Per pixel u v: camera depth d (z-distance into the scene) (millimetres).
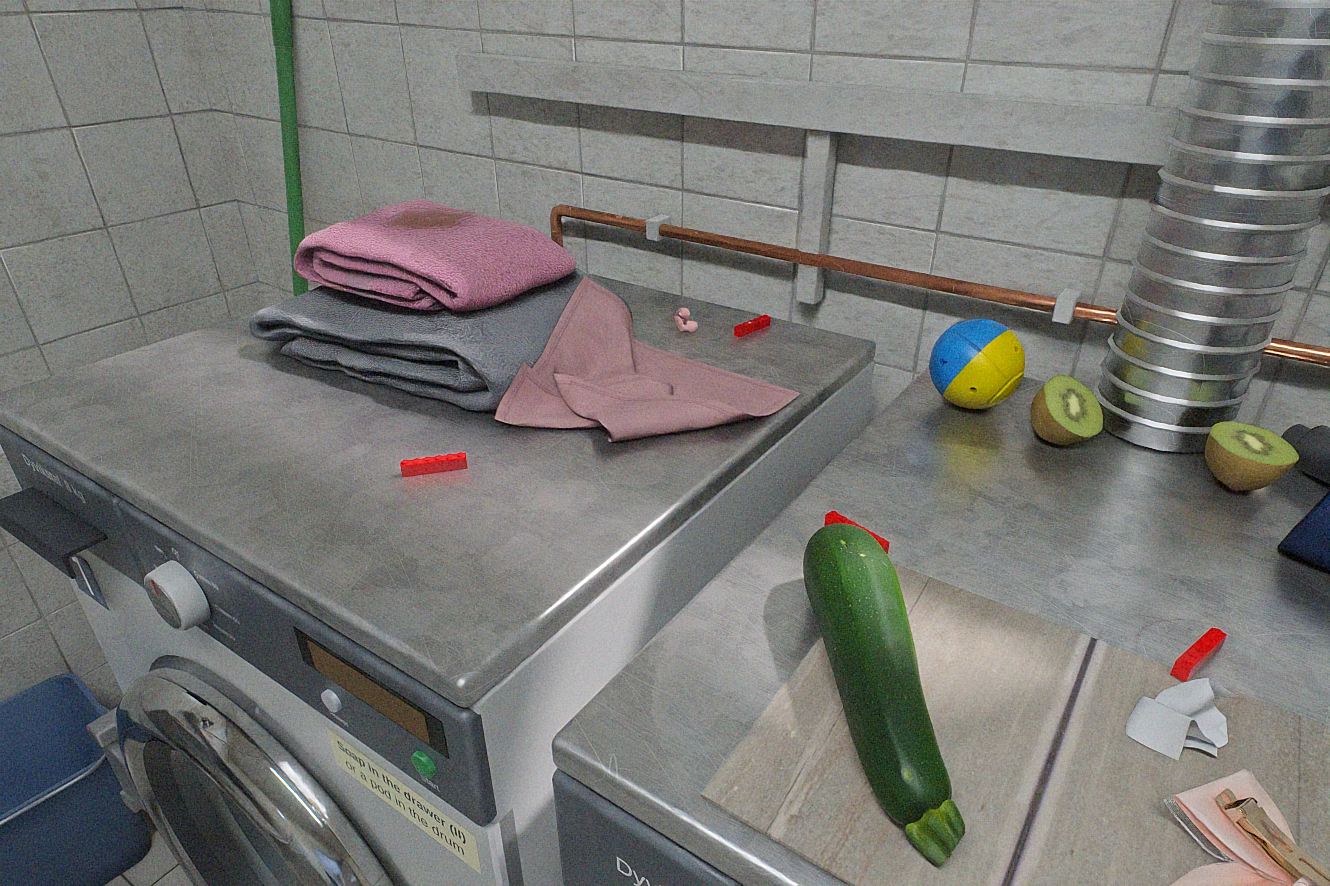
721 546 675
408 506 592
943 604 499
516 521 577
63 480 692
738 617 493
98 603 816
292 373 781
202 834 884
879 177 837
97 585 787
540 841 568
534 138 1068
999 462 645
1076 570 532
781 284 953
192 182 1460
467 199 1186
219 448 662
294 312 787
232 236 1543
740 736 418
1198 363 617
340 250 755
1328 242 660
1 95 1217
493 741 486
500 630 483
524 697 500
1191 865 358
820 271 896
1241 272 580
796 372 785
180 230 1466
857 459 649
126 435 679
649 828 401
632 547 557
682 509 599
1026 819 375
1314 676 455
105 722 866
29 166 1266
